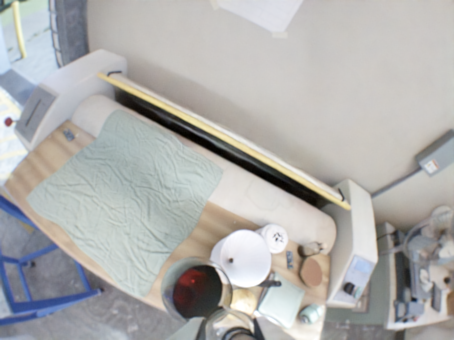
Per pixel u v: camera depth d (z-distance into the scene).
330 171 0.755
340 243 0.525
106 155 0.439
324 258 0.517
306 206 0.567
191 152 0.503
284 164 0.551
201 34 0.500
